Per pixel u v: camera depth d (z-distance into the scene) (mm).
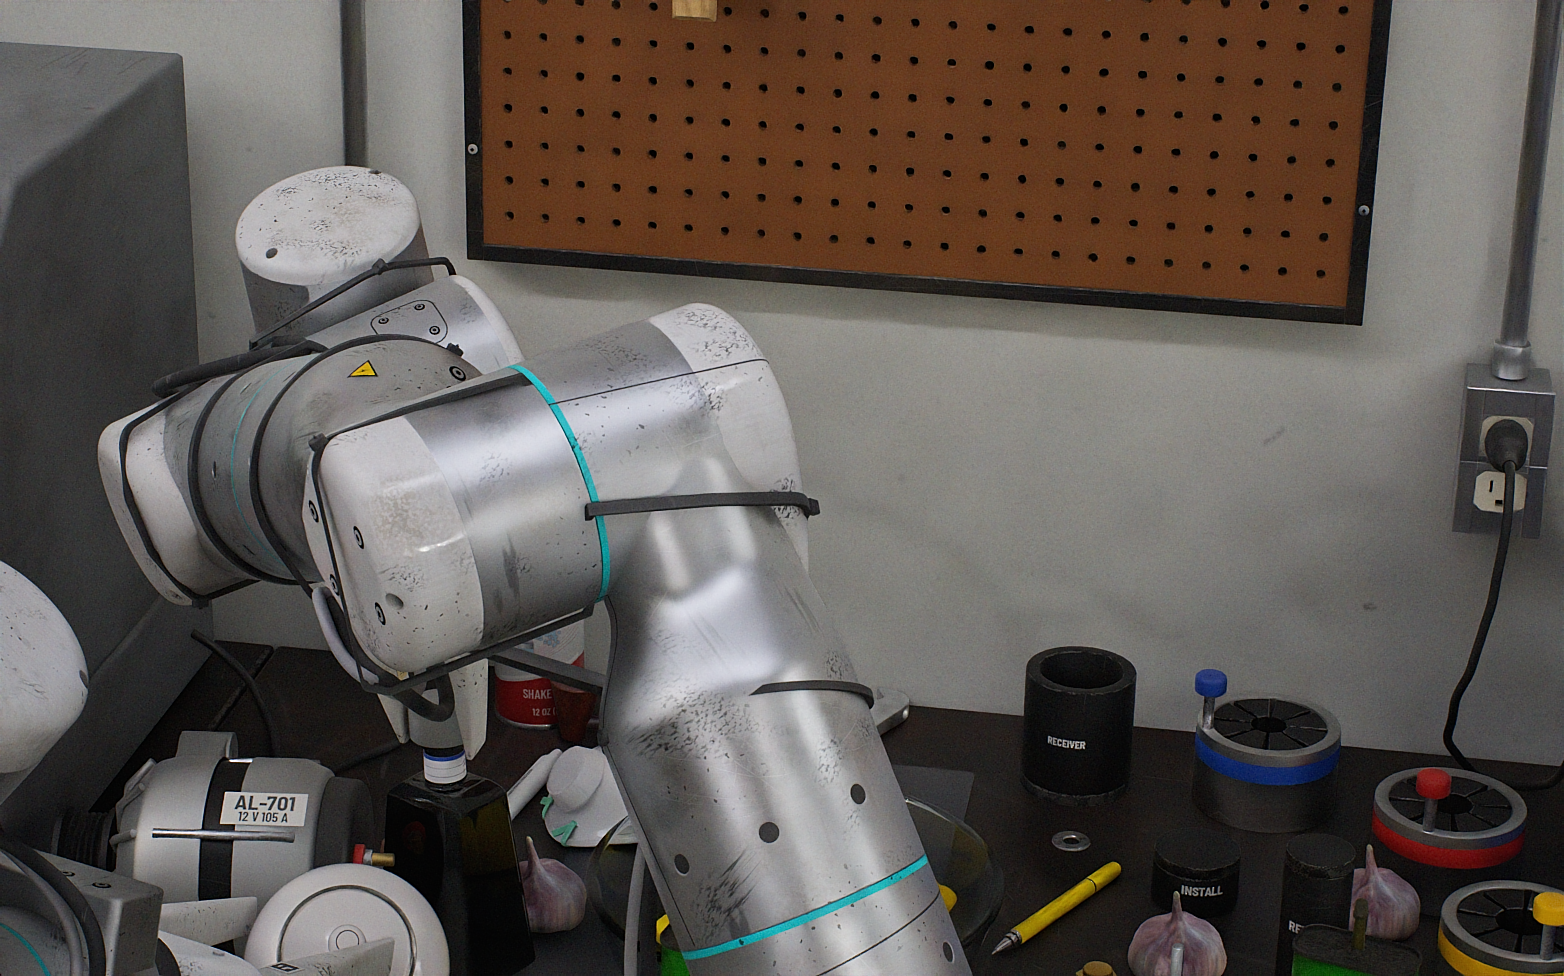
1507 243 2125
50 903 1342
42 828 2035
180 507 1522
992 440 2239
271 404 1372
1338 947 1772
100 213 2048
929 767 2229
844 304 2221
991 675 2306
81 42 2246
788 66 2138
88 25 2240
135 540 1602
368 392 1315
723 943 1219
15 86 2098
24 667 1283
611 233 2204
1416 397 2175
